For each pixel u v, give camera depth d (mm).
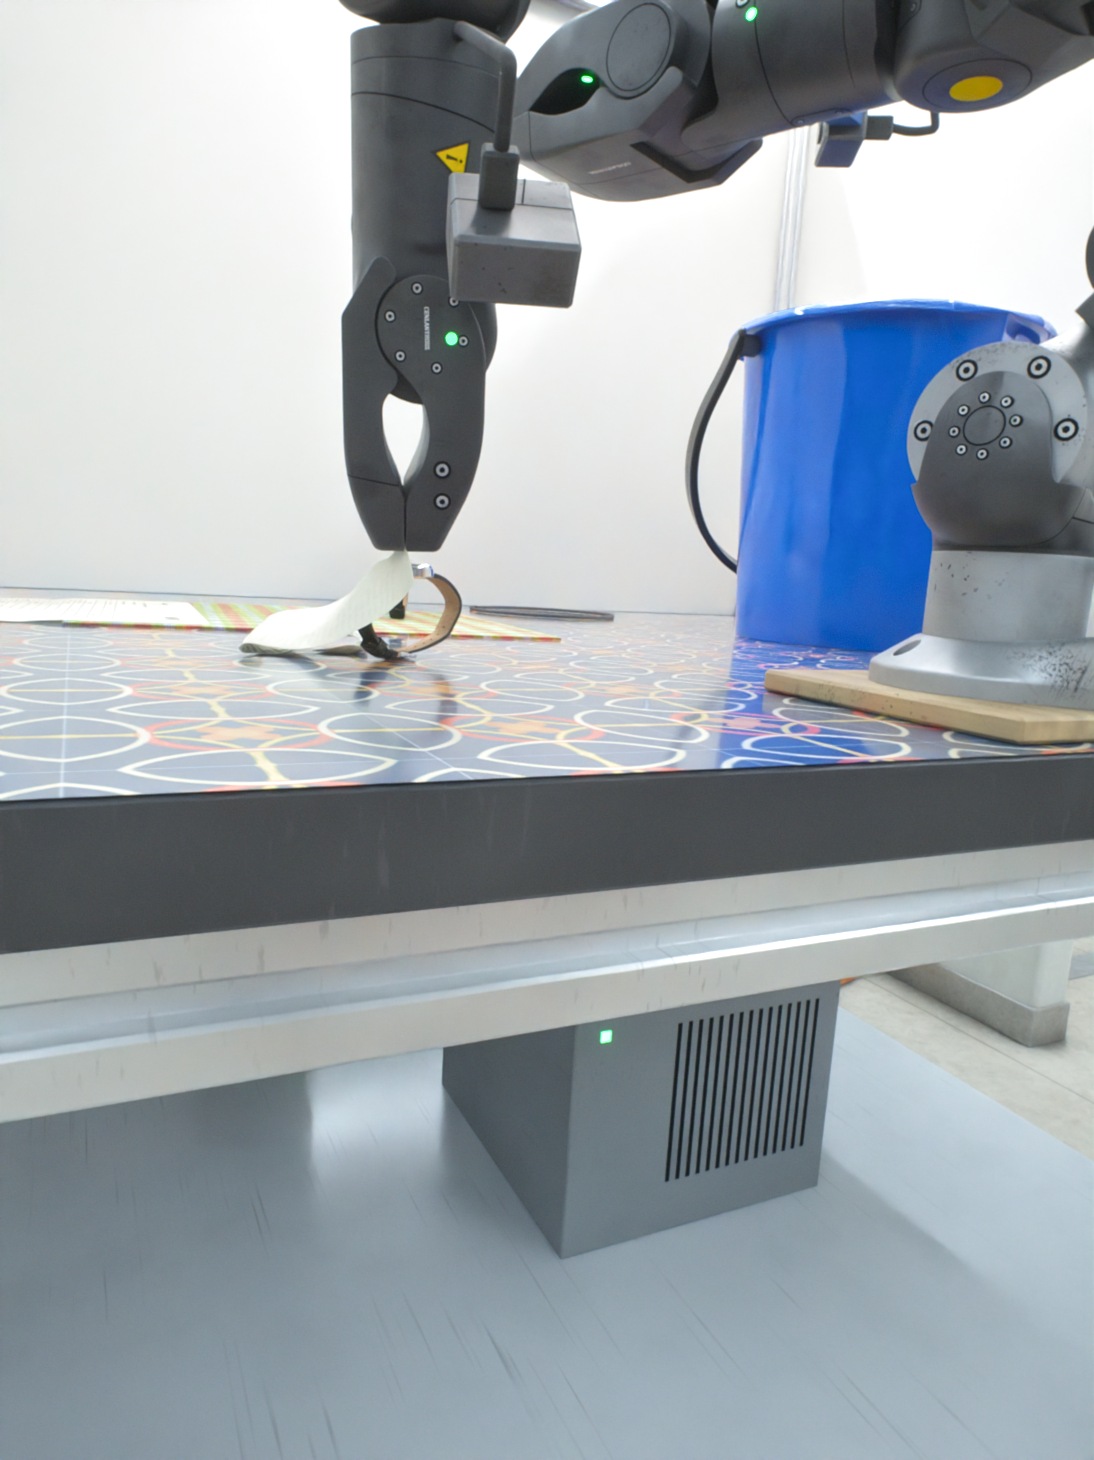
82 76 941
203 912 213
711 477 1330
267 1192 819
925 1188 878
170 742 258
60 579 1009
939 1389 658
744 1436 613
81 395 988
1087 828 342
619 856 258
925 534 772
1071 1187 893
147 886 206
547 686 429
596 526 1267
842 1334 701
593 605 1286
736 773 270
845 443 770
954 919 336
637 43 467
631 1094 759
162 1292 703
